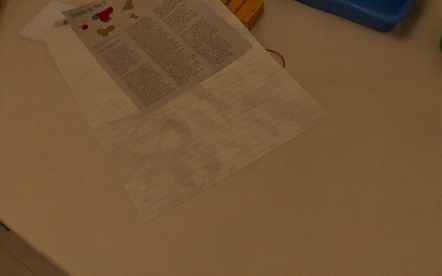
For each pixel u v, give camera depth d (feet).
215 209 1.315
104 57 1.752
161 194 1.359
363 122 1.467
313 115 1.500
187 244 1.252
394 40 1.704
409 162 1.355
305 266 1.183
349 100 1.531
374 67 1.620
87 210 1.344
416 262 1.153
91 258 1.244
